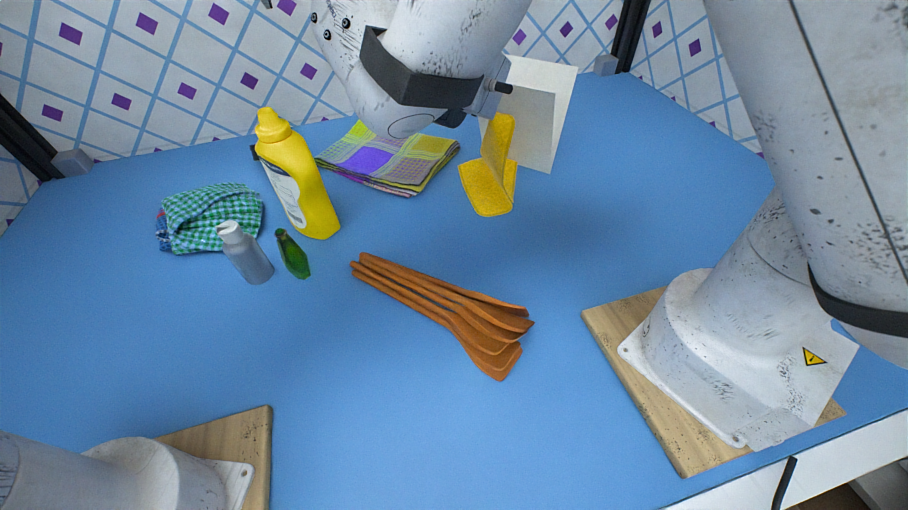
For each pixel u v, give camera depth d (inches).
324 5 9.90
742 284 10.90
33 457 7.89
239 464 13.28
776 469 13.07
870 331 5.84
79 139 27.30
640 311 16.94
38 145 25.94
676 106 30.27
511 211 22.66
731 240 20.22
